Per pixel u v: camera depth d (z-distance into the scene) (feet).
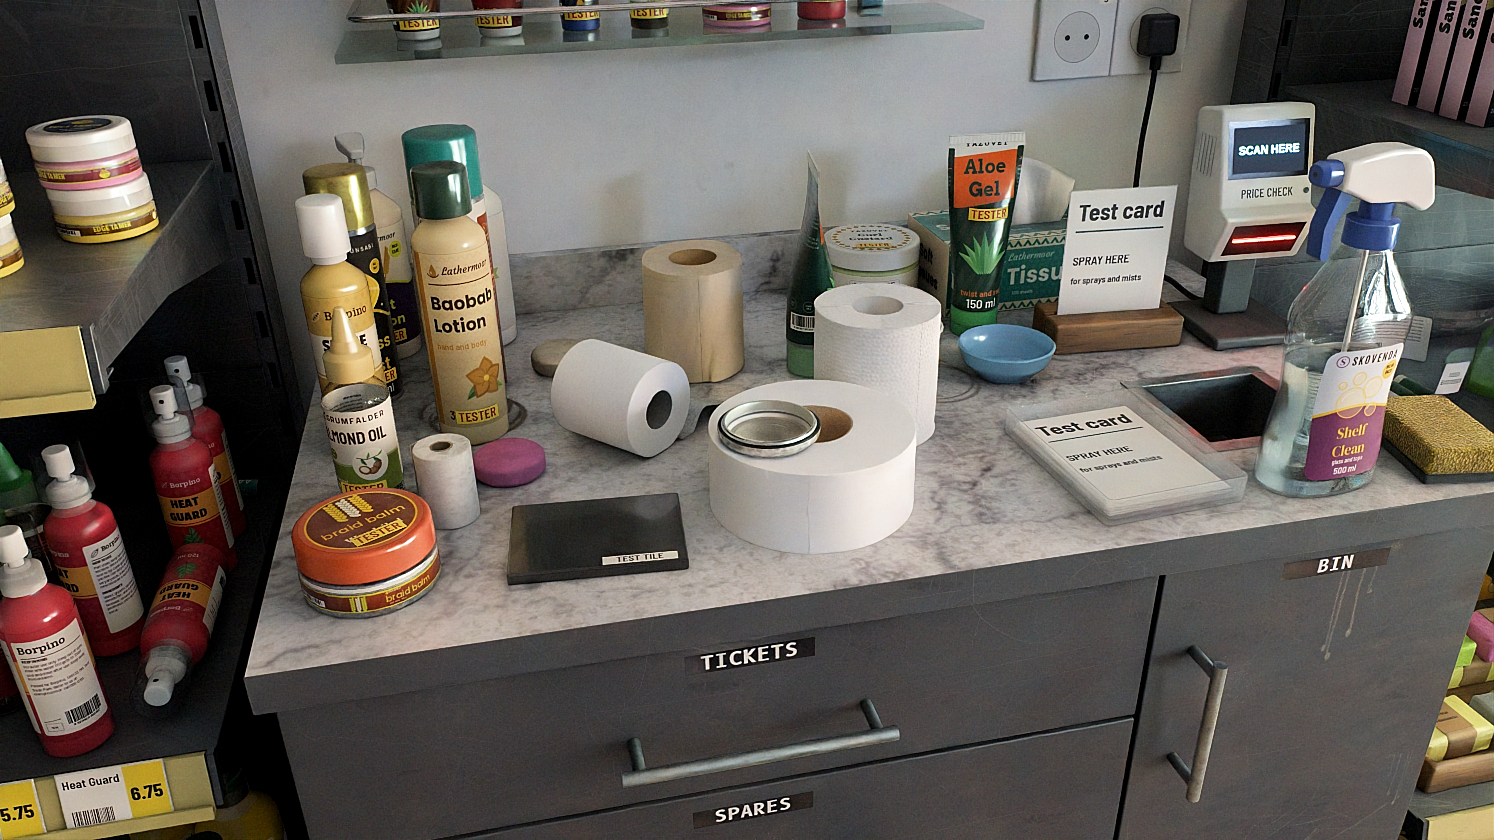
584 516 2.725
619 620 2.419
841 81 3.861
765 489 2.582
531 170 3.766
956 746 2.895
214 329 3.410
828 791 2.847
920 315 2.947
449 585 2.539
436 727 2.498
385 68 3.530
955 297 3.659
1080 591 2.736
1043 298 3.898
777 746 2.599
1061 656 2.817
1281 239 3.517
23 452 3.447
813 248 3.227
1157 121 4.183
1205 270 4.298
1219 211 3.455
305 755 2.455
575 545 2.617
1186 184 4.325
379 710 2.445
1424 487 2.842
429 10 3.247
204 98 3.134
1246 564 2.817
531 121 3.696
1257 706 3.058
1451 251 4.288
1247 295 3.688
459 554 2.645
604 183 3.838
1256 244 3.516
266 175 3.592
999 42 3.922
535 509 2.756
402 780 2.541
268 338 3.464
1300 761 3.200
